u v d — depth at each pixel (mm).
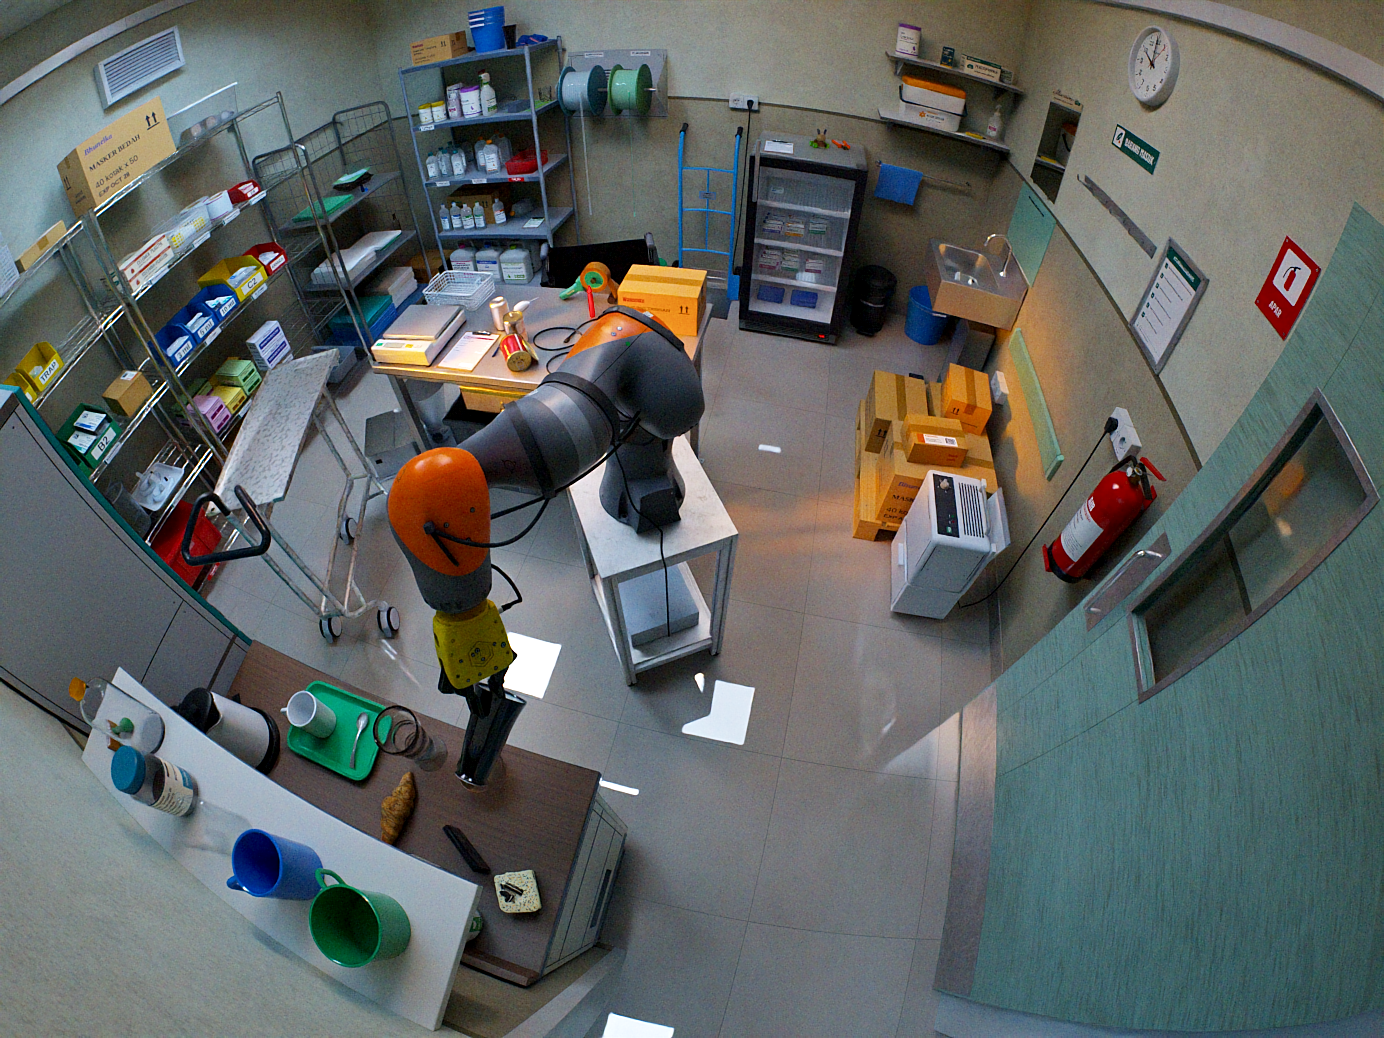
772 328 3306
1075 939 813
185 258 1933
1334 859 263
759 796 1808
